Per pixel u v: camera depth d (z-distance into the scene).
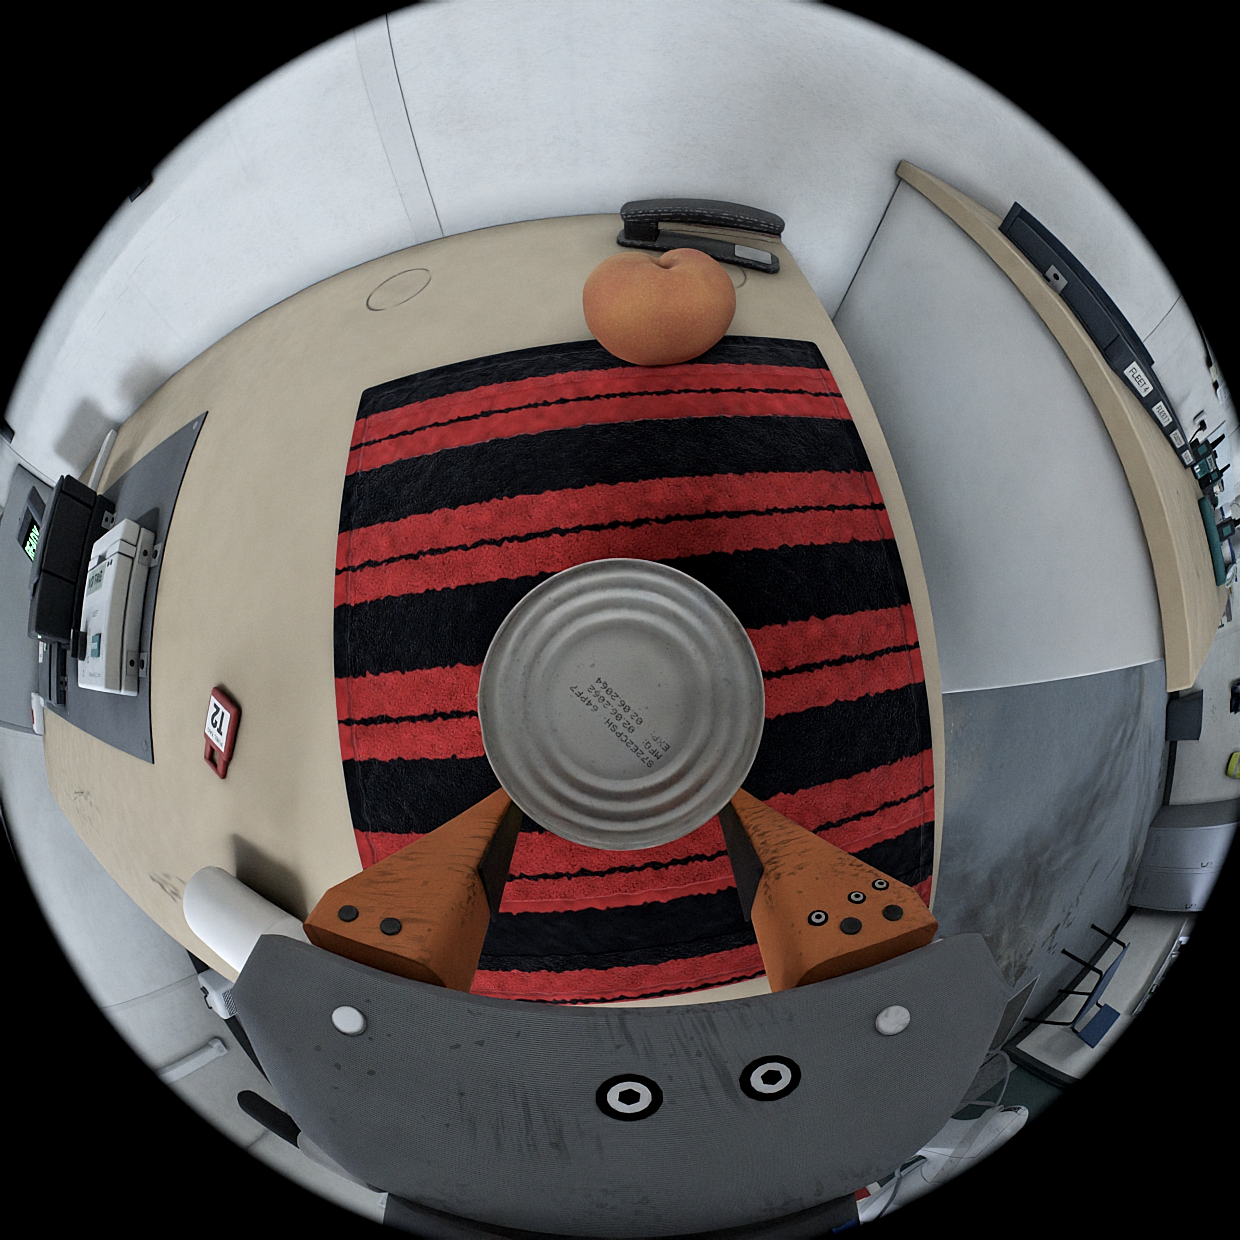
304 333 0.270
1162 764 0.809
